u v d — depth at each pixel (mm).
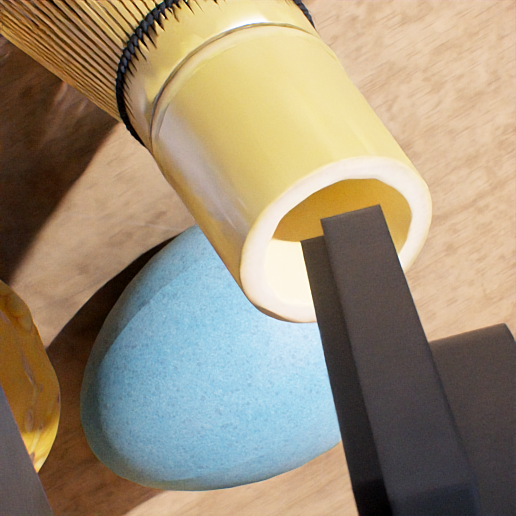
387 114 318
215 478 291
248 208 174
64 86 275
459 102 325
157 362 280
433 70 315
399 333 90
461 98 325
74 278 310
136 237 310
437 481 76
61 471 351
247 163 177
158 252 299
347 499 415
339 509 417
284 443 284
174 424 281
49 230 298
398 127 322
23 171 284
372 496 78
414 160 332
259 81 184
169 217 310
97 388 292
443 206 347
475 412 94
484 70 322
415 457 78
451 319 379
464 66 318
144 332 283
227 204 178
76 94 278
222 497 388
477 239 361
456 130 331
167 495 377
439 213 348
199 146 184
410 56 309
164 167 196
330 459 398
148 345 282
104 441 293
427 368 86
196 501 384
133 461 291
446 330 381
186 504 383
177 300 281
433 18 305
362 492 79
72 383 332
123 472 297
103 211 301
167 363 279
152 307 284
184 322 278
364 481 79
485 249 365
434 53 312
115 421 288
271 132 177
